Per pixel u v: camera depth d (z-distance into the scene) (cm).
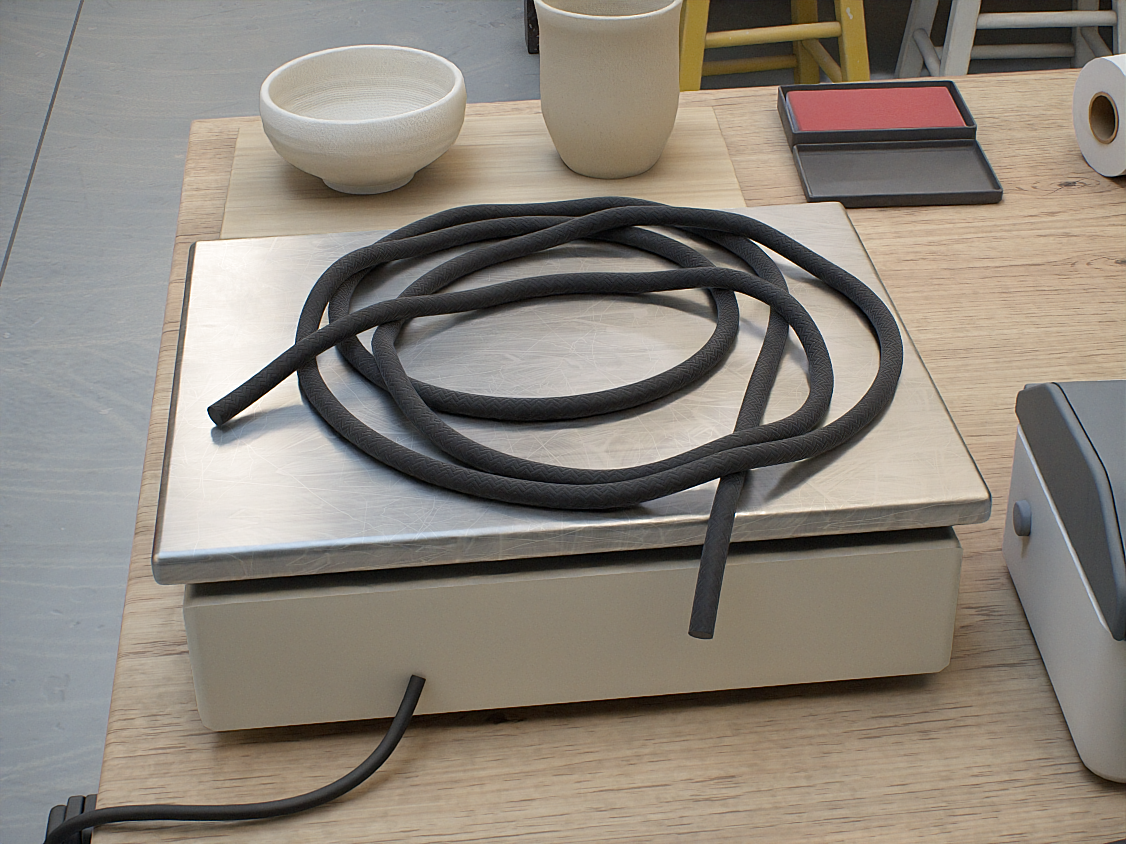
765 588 71.3
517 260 86.1
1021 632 78.1
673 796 70.6
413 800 70.6
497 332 80.7
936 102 119.4
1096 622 68.0
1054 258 105.0
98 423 235.9
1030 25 268.4
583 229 86.3
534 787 71.1
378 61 114.6
